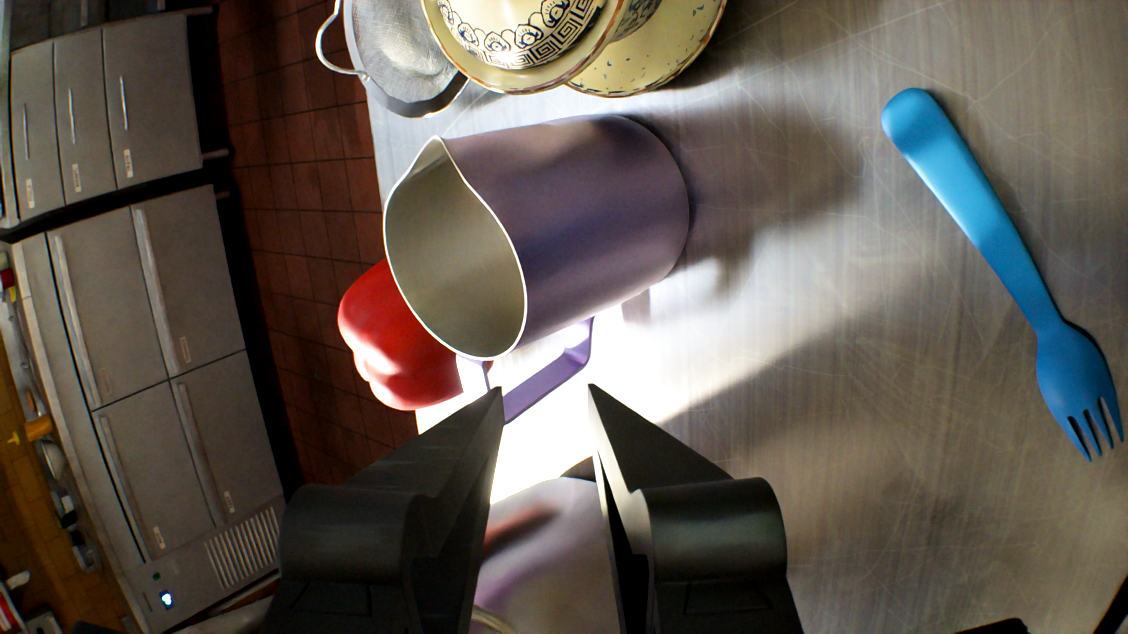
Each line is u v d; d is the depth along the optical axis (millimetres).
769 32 257
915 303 254
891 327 263
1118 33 165
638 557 138
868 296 265
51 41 1697
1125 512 208
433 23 261
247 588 3290
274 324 2516
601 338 359
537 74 241
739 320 306
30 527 2345
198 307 2282
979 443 250
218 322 2350
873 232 256
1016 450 240
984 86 211
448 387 369
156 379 2184
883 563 293
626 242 268
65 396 1936
